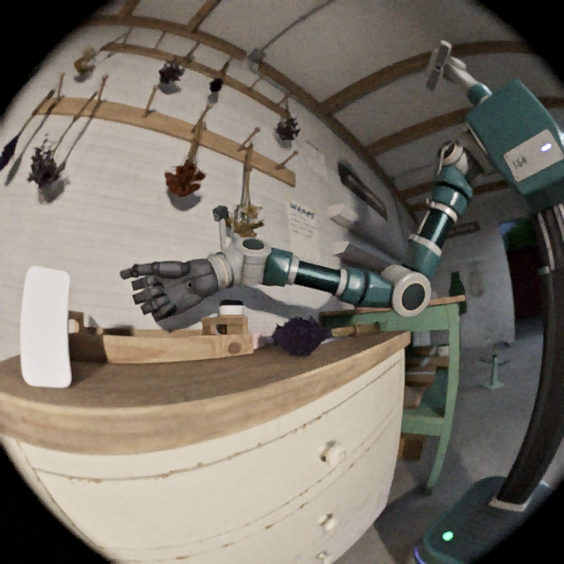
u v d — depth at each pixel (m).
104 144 0.362
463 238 3.021
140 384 0.138
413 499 0.433
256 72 0.903
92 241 0.360
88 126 0.299
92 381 0.111
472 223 2.863
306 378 0.206
